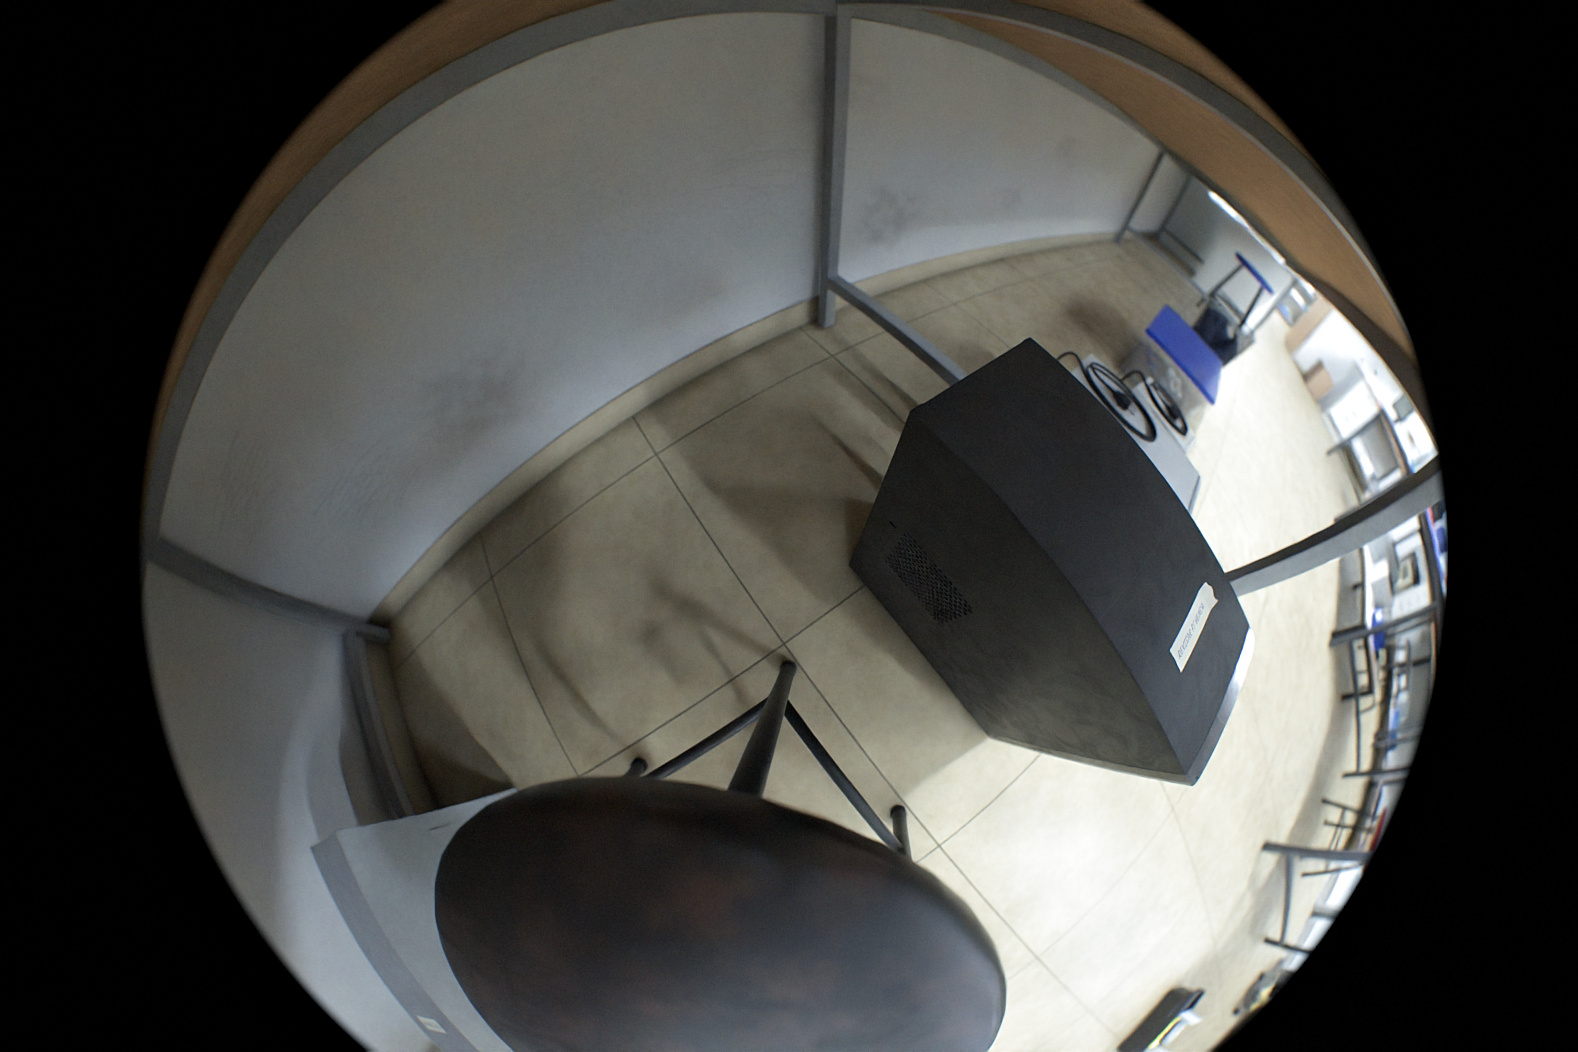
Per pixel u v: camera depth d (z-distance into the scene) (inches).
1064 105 14.57
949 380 24.18
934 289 35.19
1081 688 10.04
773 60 9.42
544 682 23.38
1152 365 33.06
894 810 19.90
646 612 24.92
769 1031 2.87
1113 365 32.38
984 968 3.24
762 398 30.13
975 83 12.82
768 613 24.77
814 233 24.22
